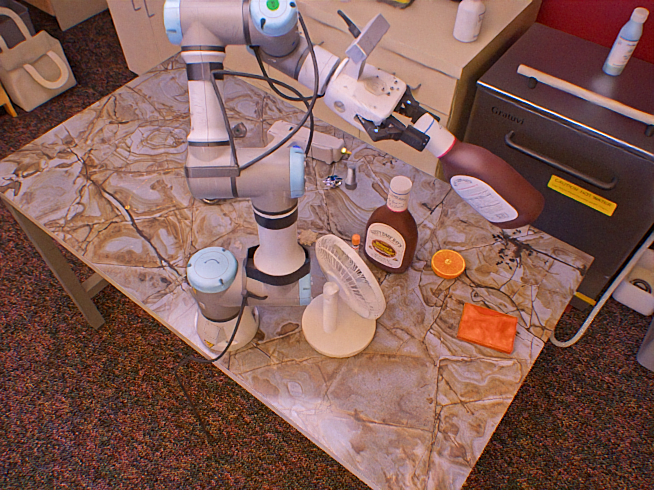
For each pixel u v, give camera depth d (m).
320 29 1.781
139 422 1.772
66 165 1.377
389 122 0.808
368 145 1.431
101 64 2.979
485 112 1.626
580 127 1.466
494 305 1.133
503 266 1.195
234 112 1.509
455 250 1.221
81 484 1.653
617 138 1.427
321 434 0.967
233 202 1.304
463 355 1.063
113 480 1.661
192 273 0.926
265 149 0.791
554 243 1.235
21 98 2.658
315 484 1.659
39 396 1.822
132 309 2.032
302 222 1.267
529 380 1.871
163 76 1.608
